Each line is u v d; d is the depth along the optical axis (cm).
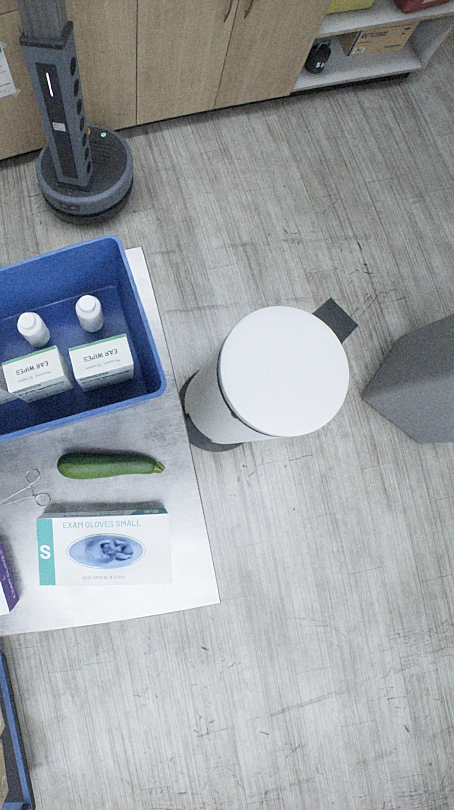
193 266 169.0
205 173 174.0
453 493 143.1
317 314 93.4
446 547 140.9
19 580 73.1
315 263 162.3
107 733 148.5
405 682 136.4
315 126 170.4
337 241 162.2
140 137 180.7
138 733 147.0
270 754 139.4
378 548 144.6
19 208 183.4
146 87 151.7
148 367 66.6
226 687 145.3
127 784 144.7
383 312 155.9
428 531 142.7
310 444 153.5
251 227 168.0
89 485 73.8
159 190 175.7
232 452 157.2
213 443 156.9
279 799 136.5
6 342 79.2
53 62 99.5
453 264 154.2
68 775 148.0
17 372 64.3
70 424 74.7
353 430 151.8
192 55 139.4
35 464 75.6
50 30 91.2
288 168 169.4
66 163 142.6
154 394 57.5
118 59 137.0
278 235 166.0
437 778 129.7
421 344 130.5
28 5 86.0
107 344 63.0
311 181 167.2
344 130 168.3
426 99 165.1
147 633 152.1
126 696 149.7
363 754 134.8
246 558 151.2
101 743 148.2
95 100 154.5
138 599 70.0
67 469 69.4
